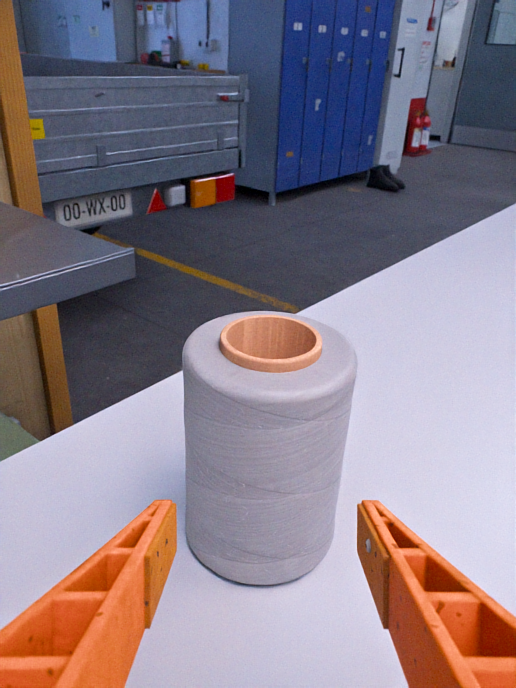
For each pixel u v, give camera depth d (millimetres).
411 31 4849
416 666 80
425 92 6633
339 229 3766
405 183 5200
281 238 3525
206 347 176
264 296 2693
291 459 166
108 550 98
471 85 7198
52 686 65
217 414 163
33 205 1050
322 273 3011
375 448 264
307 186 4886
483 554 211
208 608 185
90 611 81
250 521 177
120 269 615
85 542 207
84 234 666
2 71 931
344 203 4411
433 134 7802
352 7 4156
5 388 1156
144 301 2573
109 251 618
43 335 1162
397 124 5211
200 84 2219
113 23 4326
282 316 191
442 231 3844
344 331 372
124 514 220
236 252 3244
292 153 4168
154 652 171
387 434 274
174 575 196
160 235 3453
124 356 2120
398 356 345
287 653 173
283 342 194
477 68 7088
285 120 3977
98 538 209
